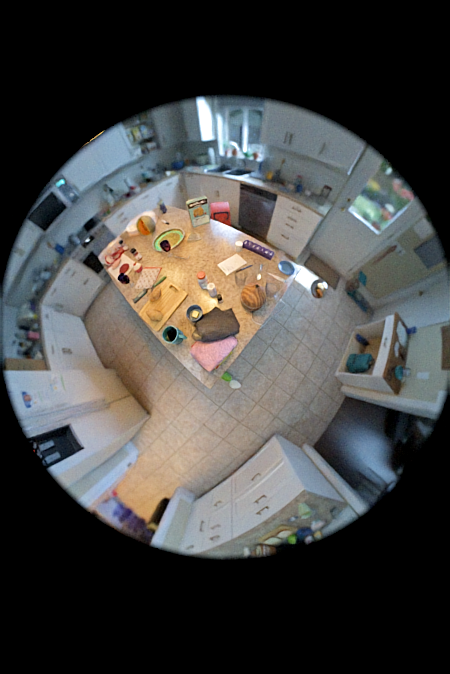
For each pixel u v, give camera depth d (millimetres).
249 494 646
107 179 877
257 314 654
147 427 1280
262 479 719
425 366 411
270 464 820
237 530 351
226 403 1368
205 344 557
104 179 843
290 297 1657
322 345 1490
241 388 1407
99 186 868
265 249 725
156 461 1148
